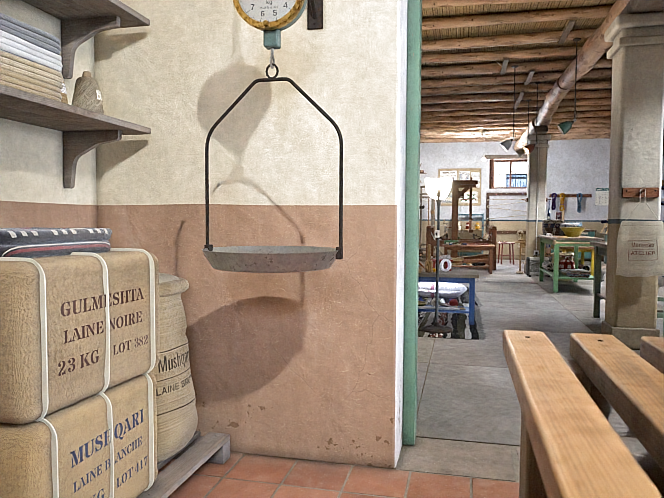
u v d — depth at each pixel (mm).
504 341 621
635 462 293
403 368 2356
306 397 2208
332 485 2007
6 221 1906
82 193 2285
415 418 2401
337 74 2115
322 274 2167
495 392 3098
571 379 445
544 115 8642
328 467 2153
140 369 1672
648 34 4014
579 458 297
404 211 2296
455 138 13338
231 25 2200
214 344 2284
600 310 5942
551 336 4599
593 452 305
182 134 2270
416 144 2296
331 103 2126
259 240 2219
